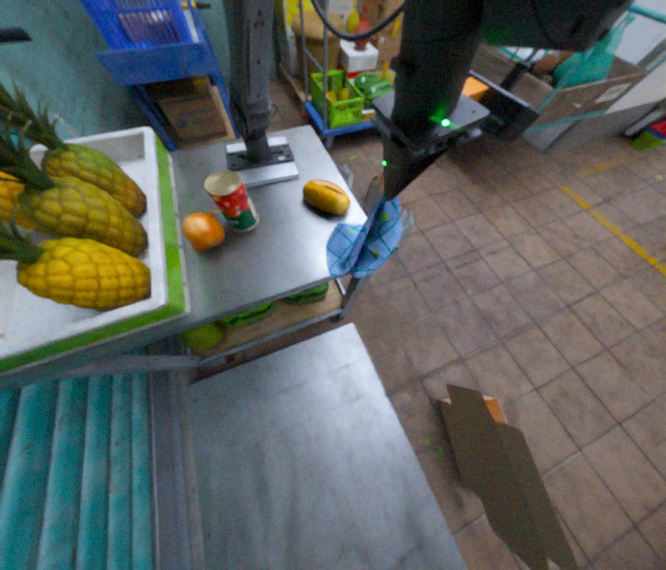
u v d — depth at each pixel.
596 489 0.862
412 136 0.177
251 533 0.720
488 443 0.700
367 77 1.576
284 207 0.481
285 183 0.515
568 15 0.091
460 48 0.133
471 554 0.770
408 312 1.166
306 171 0.536
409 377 1.021
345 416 0.921
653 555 0.784
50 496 0.453
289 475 0.804
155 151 0.454
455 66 0.142
